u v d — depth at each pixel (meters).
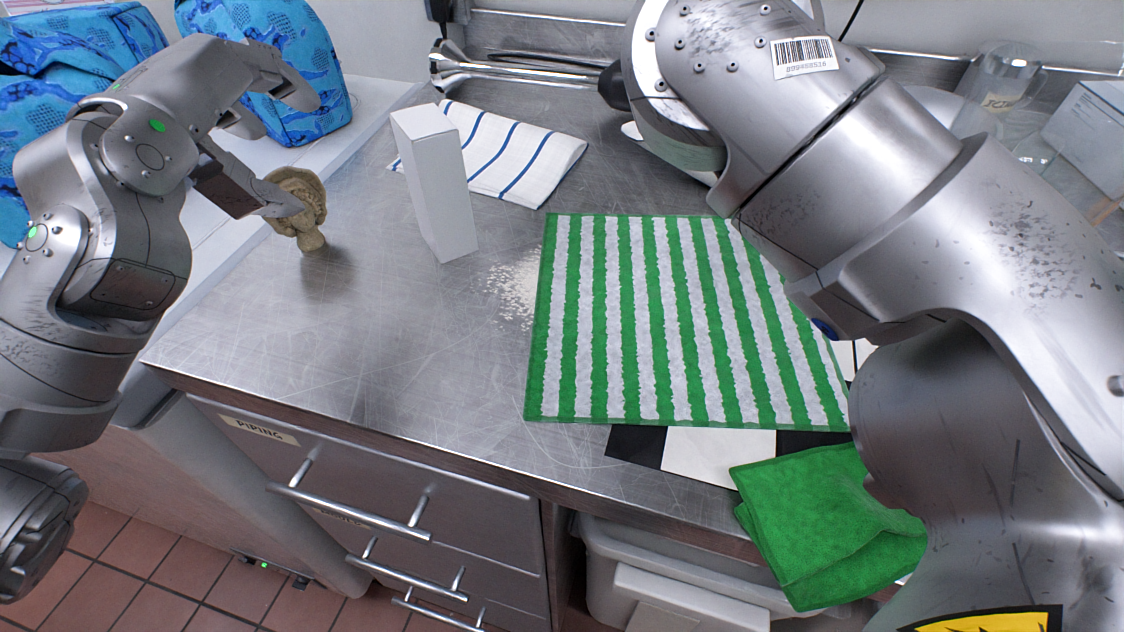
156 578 1.161
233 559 1.186
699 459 0.375
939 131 0.134
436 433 0.392
